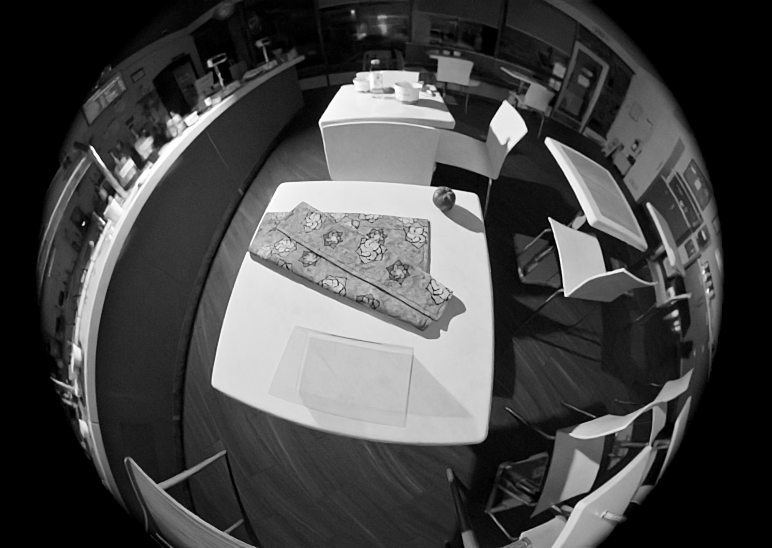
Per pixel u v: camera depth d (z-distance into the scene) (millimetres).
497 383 963
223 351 355
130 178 592
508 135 846
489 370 329
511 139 807
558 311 1099
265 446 839
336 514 658
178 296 1009
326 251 429
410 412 309
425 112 723
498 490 647
